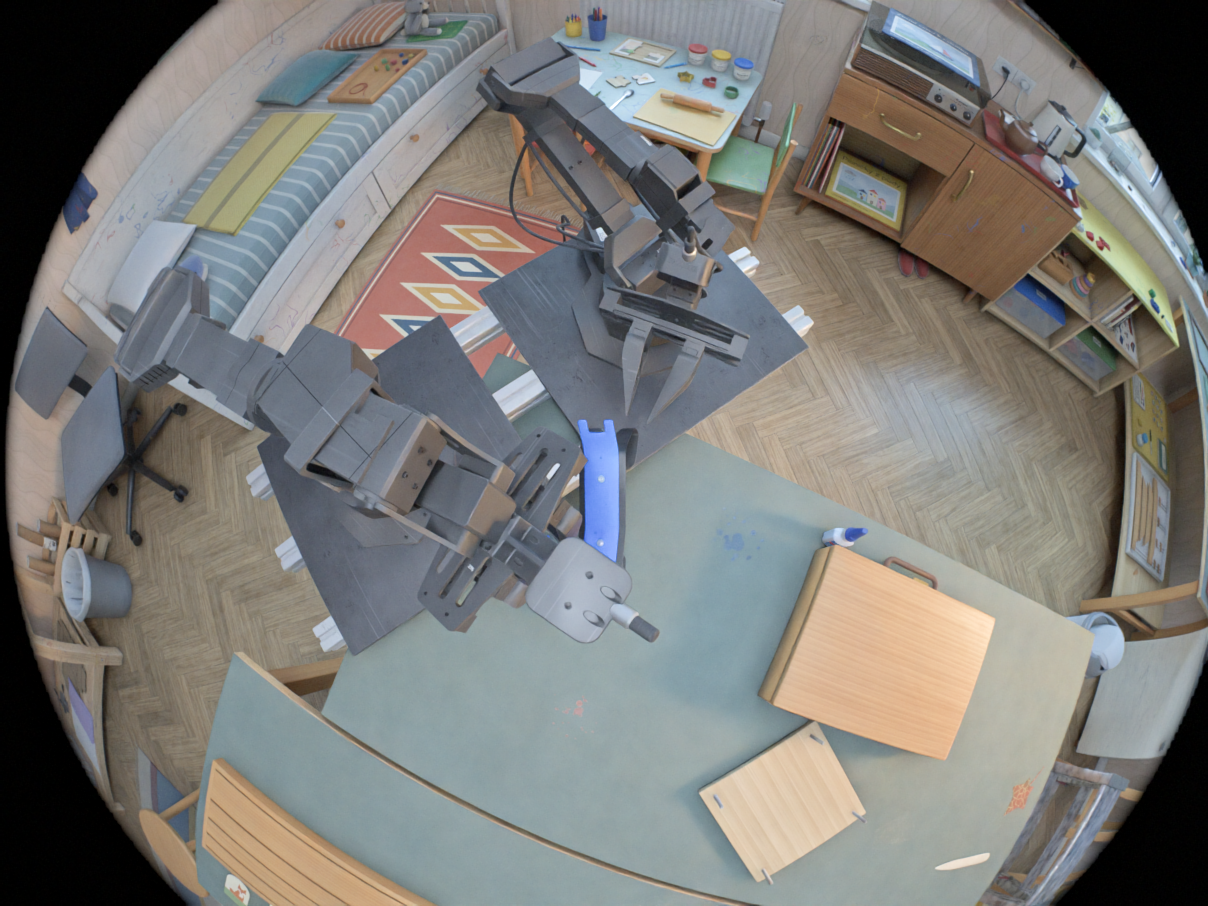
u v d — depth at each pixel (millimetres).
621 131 478
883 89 1081
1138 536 1303
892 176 1685
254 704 646
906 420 1610
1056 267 1351
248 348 260
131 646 1310
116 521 1431
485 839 616
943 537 1512
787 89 1603
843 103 1202
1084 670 681
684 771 653
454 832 616
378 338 1628
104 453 1076
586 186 579
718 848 621
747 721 673
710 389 744
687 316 489
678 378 485
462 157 1856
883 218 1618
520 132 1476
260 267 1299
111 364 1367
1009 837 598
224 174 1332
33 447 941
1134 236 1117
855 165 1686
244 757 619
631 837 625
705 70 1423
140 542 1409
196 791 983
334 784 623
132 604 1354
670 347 749
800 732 654
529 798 637
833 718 605
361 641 641
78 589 1137
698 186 467
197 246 1255
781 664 652
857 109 1197
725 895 598
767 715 675
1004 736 657
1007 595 721
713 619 709
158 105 902
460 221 1756
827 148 1442
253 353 258
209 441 1528
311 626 1392
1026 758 642
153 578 1389
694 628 705
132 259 1123
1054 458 1598
